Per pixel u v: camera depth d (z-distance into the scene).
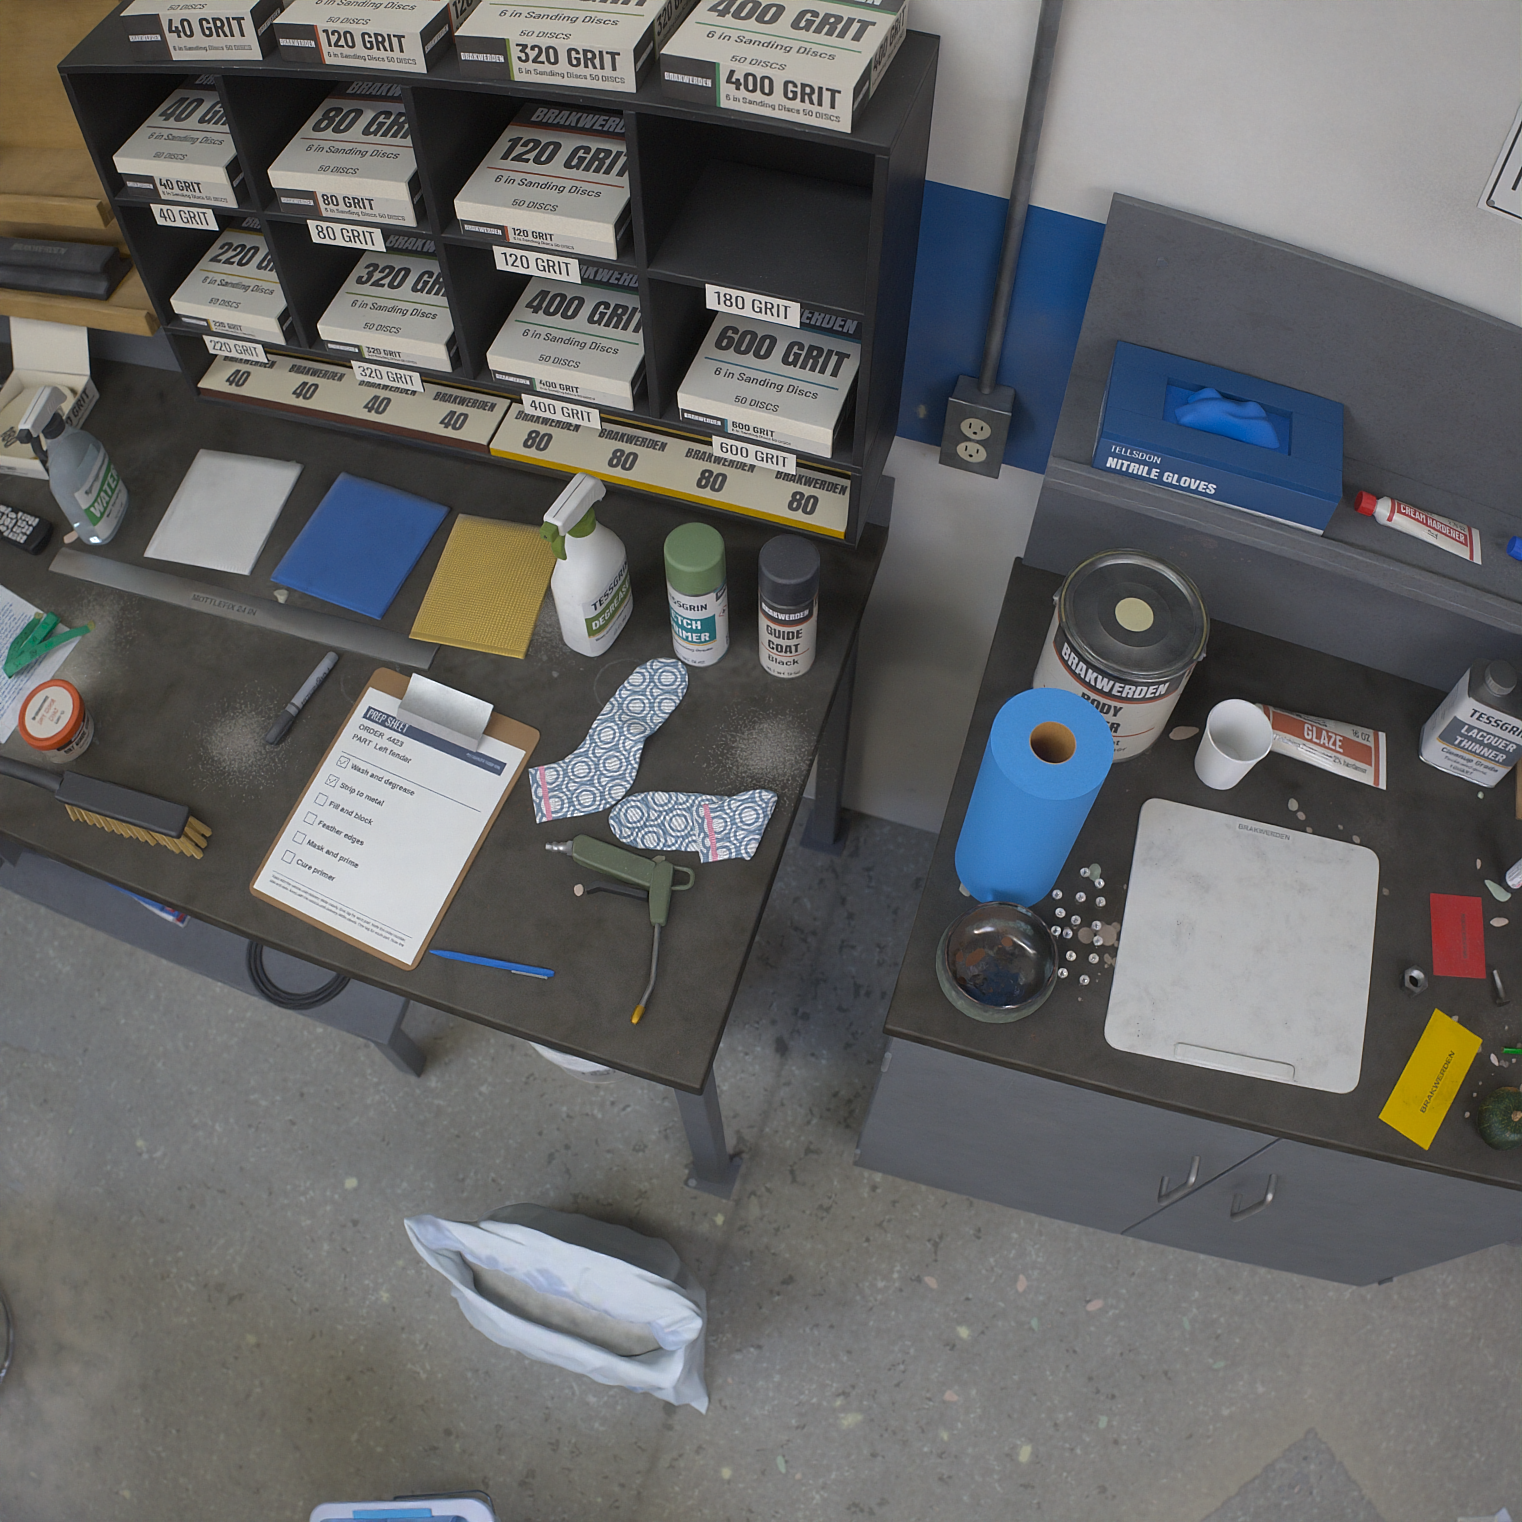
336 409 1.577
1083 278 1.314
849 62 1.002
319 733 1.591
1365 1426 2.042
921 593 1.891
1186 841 1.544
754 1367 2.107
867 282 1.165
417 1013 2.362
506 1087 2.309
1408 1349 2.102
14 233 1.650
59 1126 2.232
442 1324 2.120
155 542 1.707
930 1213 2.228
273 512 1.730
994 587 1.828
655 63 1.072
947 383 1.514
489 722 1.598
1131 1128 1.545
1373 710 1.631
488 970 1.469
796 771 1.580
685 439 1.581
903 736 2.256
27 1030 2.310
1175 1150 1.581
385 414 1.573
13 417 1.793
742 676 1.633
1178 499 1.298
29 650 1.605
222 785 1.559
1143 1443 2.046
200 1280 2.126
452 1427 2.041
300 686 1.619
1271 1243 1.916
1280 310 1.222
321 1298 2.128
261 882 1.501
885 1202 2.236
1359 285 1.159
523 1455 2.026
